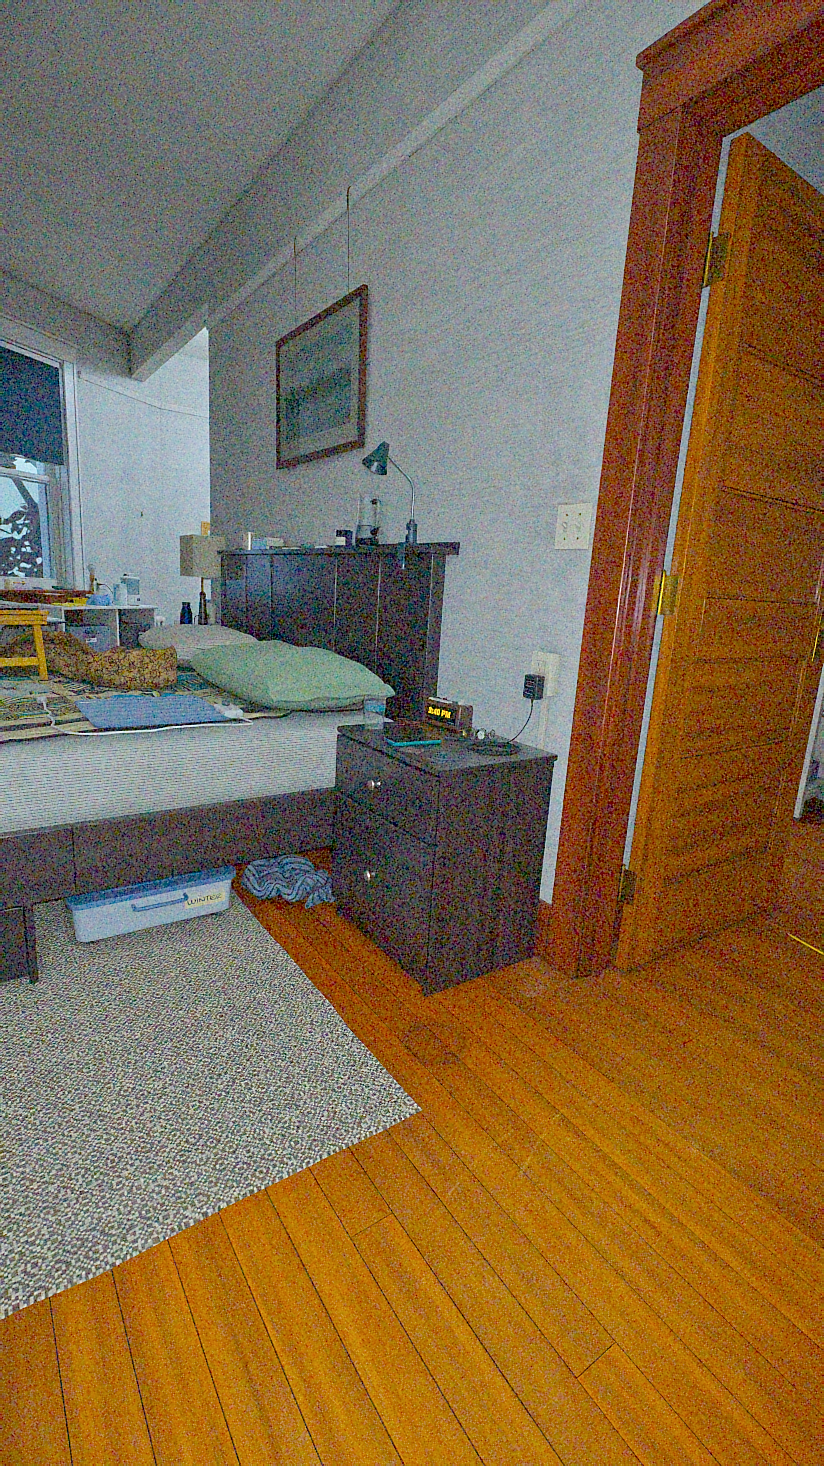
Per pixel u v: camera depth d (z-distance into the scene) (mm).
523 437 1839
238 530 3682
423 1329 944
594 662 1671
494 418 1929
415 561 2157
